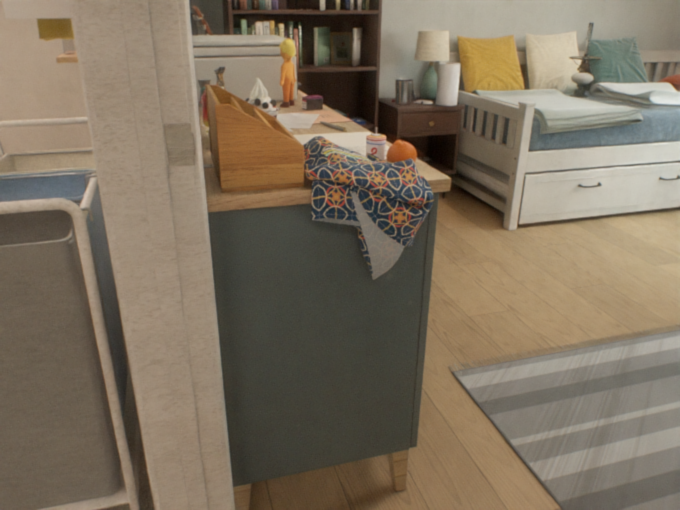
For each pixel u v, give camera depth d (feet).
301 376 3.769
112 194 2.564
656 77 13.270
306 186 3.274
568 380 5.814
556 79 11.764
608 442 4.976
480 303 7.376
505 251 8.964
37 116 10.067
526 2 11.818
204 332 2.979
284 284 3.456
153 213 2.616
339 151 3.379
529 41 11.736
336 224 3.394
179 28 2.372
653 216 10.524
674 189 10.488
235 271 3.328
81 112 10.247
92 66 2.336
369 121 11.130
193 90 2.539
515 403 5.472
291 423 3.904
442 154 11.480
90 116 2.424
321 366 3.783
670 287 7.819
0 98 9.789
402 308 3.782
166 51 2.393
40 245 3.106
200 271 2.836
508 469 4.709
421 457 4.835
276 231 3.301
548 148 9.560
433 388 5.718
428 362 6.140
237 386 3.655
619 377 5.862
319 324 3.645
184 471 3.261
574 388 5.690
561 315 7.092
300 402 3.854
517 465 4.750
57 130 10.252
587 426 5.169
